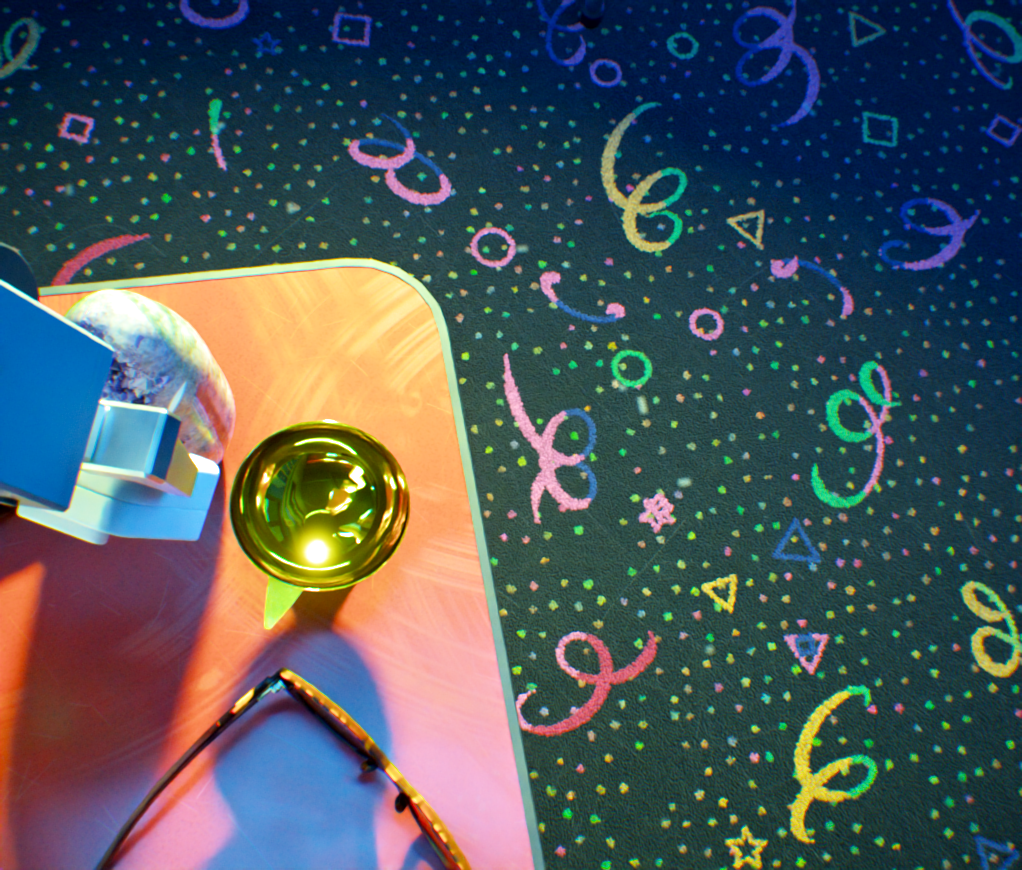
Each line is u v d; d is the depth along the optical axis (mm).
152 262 1633
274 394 799
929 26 1921
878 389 1700
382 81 1768
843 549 1616
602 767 1486
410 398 809
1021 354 1745
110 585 746
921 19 1923
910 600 1603
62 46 1724
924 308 1751
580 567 1565
